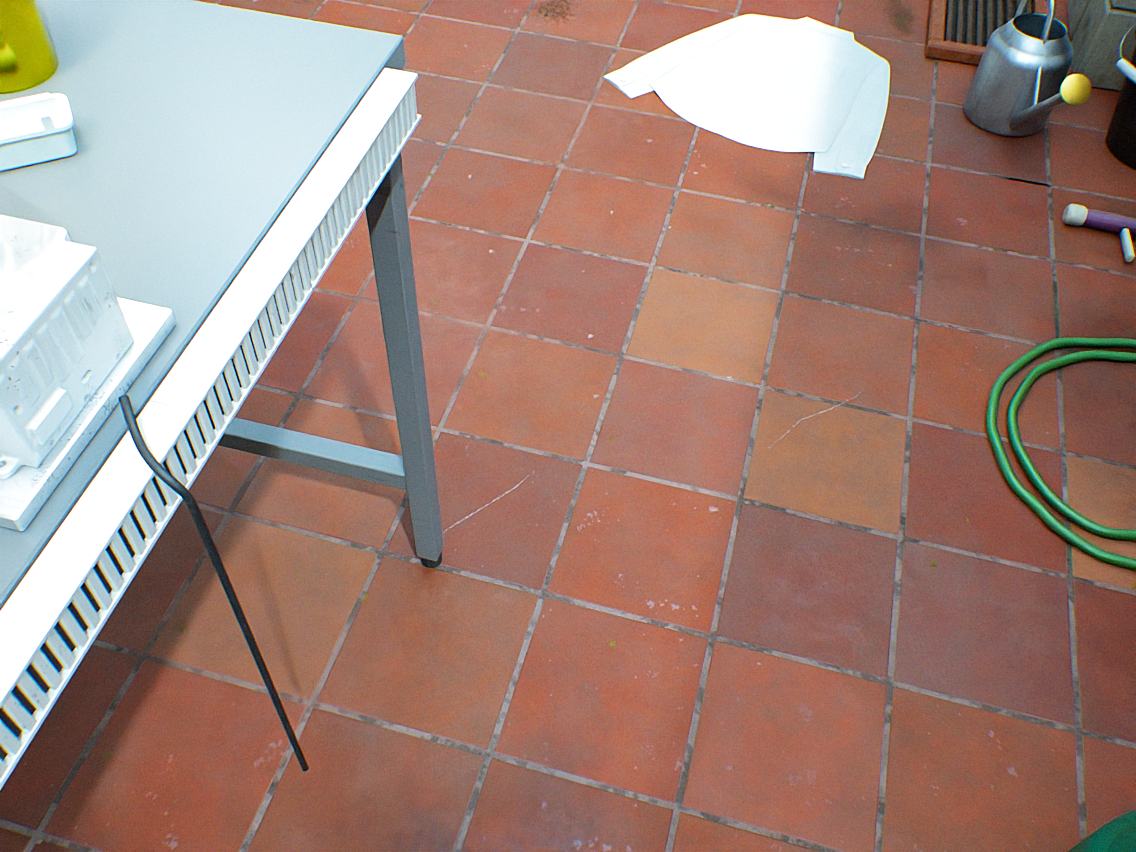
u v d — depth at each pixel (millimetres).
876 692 1402
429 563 1501
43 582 541
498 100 2302
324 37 894
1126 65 2062
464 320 1847
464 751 1332
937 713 1384
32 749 1317
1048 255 2008
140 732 1336
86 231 719
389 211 1004
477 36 2476
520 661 1417
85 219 728
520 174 2128
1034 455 1680
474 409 1710
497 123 2244
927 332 1859
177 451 620
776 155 2197
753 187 2122
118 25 898
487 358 1787
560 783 1308
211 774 1303
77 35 885
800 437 1690
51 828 1255
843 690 1402
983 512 1602
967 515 1598
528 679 1399
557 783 1308
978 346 1840
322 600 1469
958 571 1531
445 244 1979
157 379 633
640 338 1828
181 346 651
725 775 1321
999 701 1398
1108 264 1996
